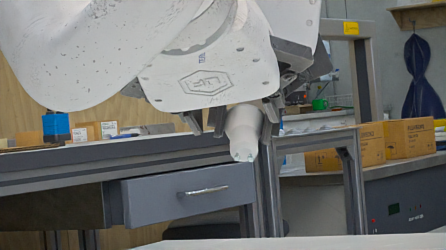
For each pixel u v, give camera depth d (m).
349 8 9.563
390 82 9.400
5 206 2.316
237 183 2.477
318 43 0.961
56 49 0.636
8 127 2.954
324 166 3.233
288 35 0.945
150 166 2.243
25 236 2.977
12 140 2.715
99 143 2.090
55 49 0.636
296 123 8.046
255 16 0.806
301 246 1.732
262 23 0.824
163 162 2.283
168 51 0.787
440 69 9.162
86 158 2.031
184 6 0.651
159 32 0.654
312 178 3.143
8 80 2.967
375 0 9.433
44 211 2.261
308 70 0.962
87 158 2.034
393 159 3.554
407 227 3.375
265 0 0.943
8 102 2.961
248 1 0.802
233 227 2.836
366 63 3.879
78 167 2.057
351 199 3.007
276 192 2.634
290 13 0.944
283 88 0.954
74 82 0.650
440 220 3.600
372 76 3.872
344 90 9.626
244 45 0.802
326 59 0.960
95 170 2.099
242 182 2.495
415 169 3.408
